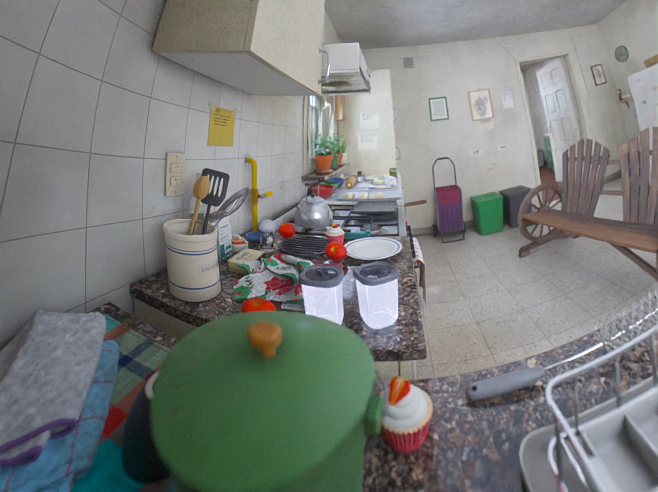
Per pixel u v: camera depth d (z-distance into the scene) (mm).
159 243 316
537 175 2529
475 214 2252
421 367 476
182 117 551
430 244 2018
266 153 987
